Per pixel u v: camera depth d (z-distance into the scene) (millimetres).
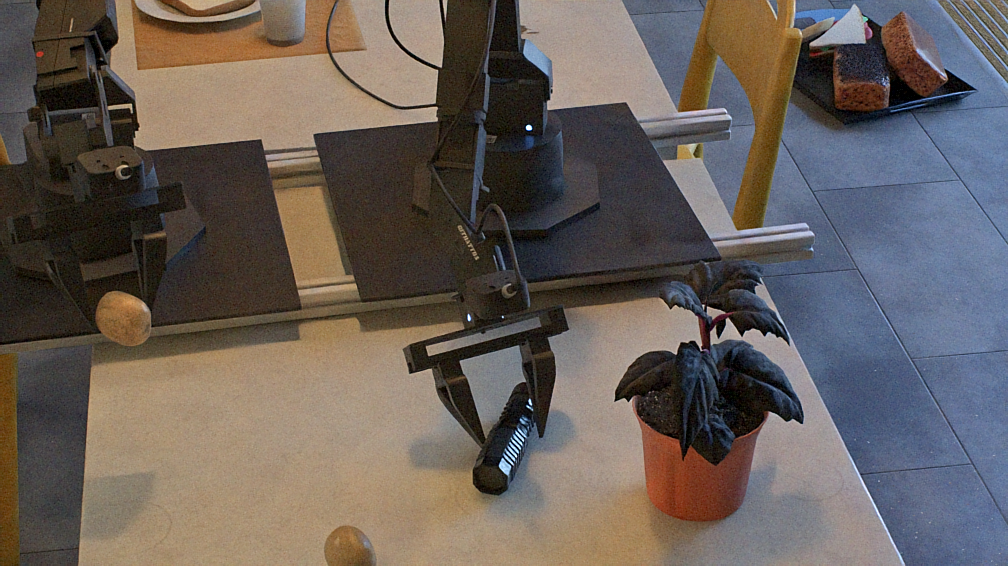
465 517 1732
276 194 2248
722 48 2927
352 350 1966
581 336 1984
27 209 2129
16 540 2803
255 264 2041
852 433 3116
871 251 3607
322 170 2266
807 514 1732
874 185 3826
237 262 2045
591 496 1757
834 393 3213
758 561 1677
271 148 2348
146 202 2045
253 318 2002
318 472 1791
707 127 2338
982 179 3843
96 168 1602
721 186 3828
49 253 1679
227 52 2586
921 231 3669
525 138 2103
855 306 3443
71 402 3210
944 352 3315
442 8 2004
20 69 4321
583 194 2147
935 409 3171
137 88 2494
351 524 1725
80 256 2038
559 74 2519
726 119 2338
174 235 2077
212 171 2220
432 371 1815
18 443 3113
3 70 4318
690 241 2074
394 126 2313
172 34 2637
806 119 4075
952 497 2971
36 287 2005
